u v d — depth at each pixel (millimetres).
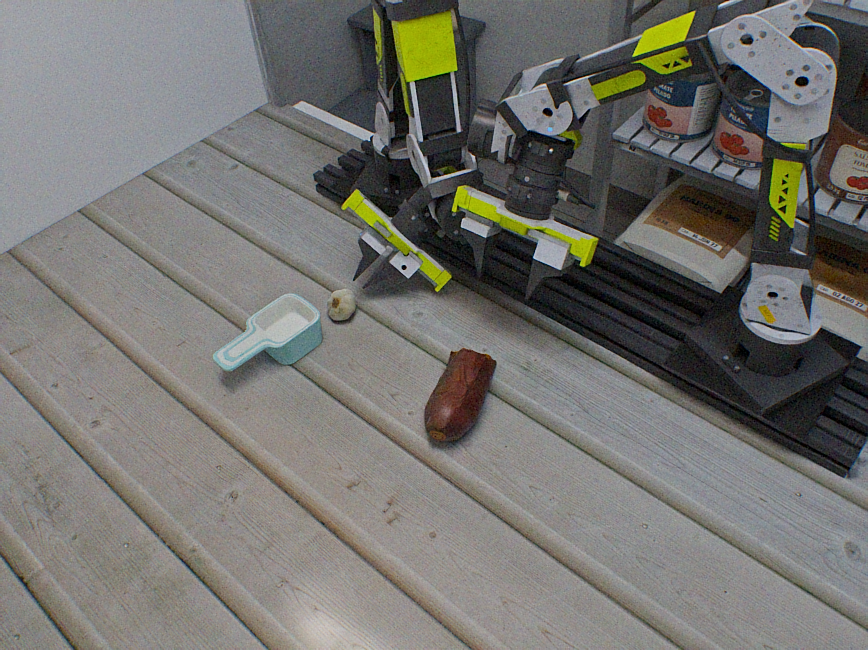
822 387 910
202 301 1140
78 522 888
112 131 1302
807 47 650
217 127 1471
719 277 1753
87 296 1162
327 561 838
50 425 991
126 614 806
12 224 1238
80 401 1017
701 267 1758
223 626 792
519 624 778
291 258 1198
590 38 2074
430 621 785
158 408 1001
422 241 1065
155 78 1319
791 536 827
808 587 787
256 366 1044
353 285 1147
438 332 1070
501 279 1098
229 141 1446
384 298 1123
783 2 634
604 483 887
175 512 891
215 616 800
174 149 1418
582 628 771
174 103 1372
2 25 1086
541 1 2105
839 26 1639
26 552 863
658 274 1077
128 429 980
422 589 810
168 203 1318
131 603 815
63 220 1301
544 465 909
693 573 805
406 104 964
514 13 2190
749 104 1453
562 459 913
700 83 1522
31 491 921
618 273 1096
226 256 1210
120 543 866
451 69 942
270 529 869
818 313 883
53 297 1165
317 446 946
